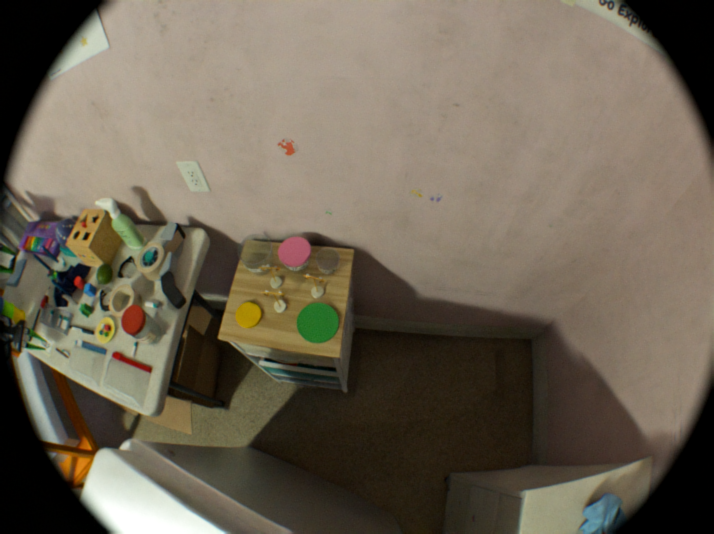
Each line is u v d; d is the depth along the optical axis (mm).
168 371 740
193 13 388
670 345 580
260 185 792
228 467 688
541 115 521
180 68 491
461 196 755
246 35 443
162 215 937
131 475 389
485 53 439
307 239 984
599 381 903
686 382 477
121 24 369
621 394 758
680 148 453
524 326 1422
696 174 488
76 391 1277
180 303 776
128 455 439
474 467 1220
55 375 1109
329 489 1006
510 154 621
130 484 379
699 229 497
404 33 433
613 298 909
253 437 1286
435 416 1352
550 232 819
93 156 692
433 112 566
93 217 814
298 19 420
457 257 983
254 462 911
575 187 659
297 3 393
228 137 657
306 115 601
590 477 508
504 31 394
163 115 593
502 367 1460
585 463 826
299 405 1374
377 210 837
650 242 722
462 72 481
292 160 712
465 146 626
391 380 1440
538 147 589
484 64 458
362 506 967
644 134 470
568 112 496
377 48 463
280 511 531
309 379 1228
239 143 672
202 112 593
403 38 441
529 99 497
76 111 538
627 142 506
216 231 992
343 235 948
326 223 906
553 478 669
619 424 720
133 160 716
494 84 489
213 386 1362
